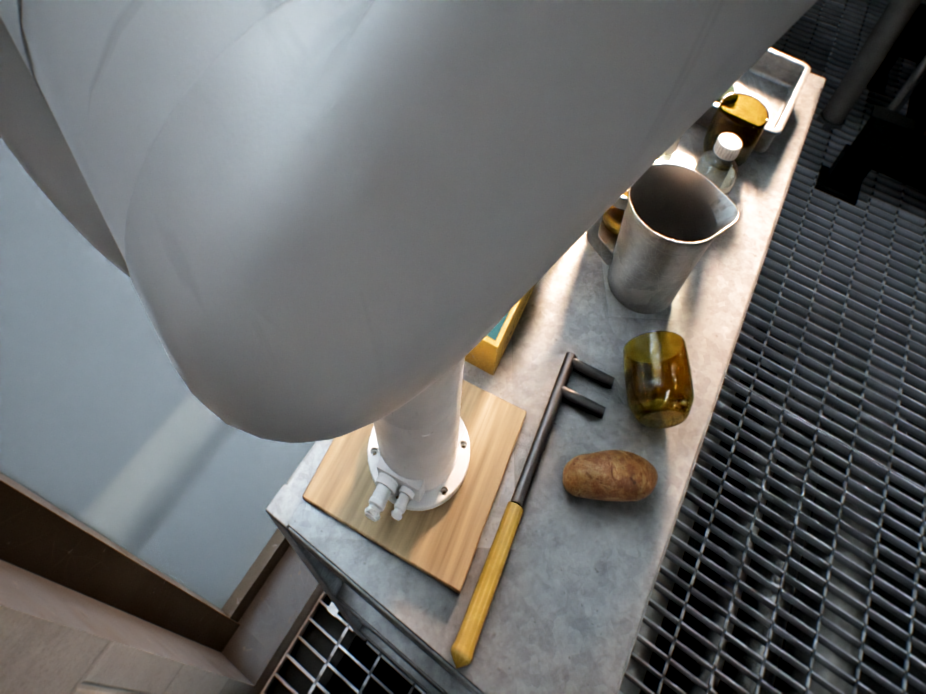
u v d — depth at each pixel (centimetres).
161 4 7.3
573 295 76.9
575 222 8.7
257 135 6.7
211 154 6.9
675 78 6.9
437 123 5.9
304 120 6.3
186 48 7.1
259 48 6.9
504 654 54.8
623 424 67.3
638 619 56.5
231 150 6.8
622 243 70.6
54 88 8.8
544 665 54.3
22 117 14.6
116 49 7.6
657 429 67.1
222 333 7.4
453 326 8.9
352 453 63.8
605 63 6.0
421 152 6.0
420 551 58.5
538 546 60.0
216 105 6.9
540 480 63.6
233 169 6.8
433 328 8.4
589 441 66.1
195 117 7.0
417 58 5.6
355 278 6.9
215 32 7.1
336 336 7.5
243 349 7.5
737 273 79.4
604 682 53.7
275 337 7.3
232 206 6.8
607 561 59.3
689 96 7.6
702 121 94.6
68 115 8.7
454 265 7.4
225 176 6.8
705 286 78.1
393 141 6.0
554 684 53.5
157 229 7.5
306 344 7.4
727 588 179.3
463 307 8.5
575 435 66.5
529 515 61.6
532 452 63.6
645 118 7.2
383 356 8.2
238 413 8.7
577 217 8.6
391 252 6.8
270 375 7.8
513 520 59.3
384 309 7.4
